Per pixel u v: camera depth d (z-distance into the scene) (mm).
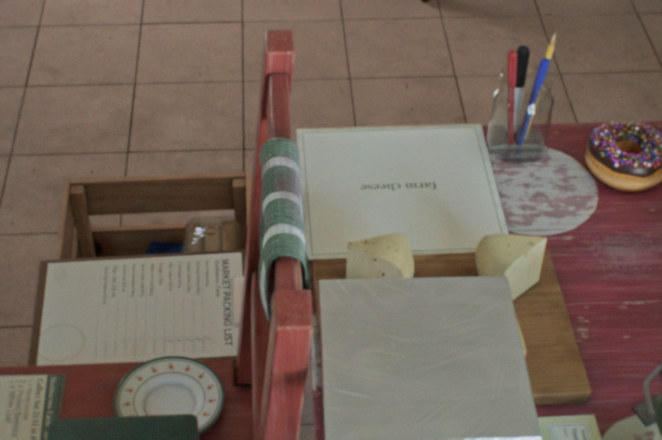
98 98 2791
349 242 1365
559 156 1493
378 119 2749
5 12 3057
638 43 2997
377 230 1380
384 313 1014
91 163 2615
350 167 1464
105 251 2069
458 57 2939
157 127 2714
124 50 2939
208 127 2716
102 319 1727
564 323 1258
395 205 1413
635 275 1338
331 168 1462
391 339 992
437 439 917
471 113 2771
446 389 954
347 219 1394
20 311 2284
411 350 984
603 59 2943
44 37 2975
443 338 994
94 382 1582
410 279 1045
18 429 1519
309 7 3097
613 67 2918
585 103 2807
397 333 998
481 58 2938
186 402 1551
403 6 3108
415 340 992
